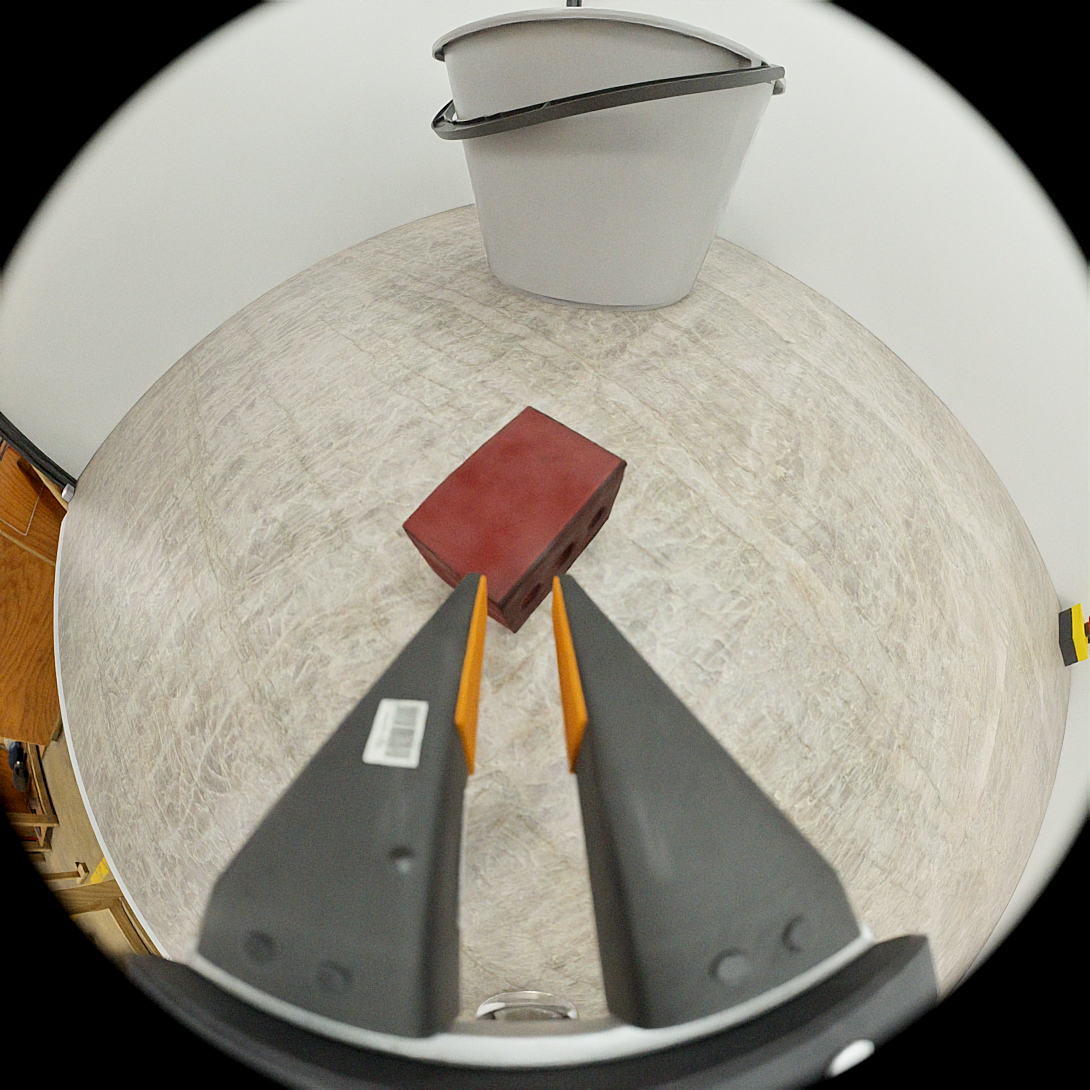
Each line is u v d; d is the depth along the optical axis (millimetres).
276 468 197
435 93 218
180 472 200
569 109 95
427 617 161
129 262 126
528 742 139
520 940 95
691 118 98
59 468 168
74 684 109
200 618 153
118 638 138
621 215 175
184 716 126
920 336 253
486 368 230
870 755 125
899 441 225
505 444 139
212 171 130
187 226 164
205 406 233
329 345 253
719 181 149
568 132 120
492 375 227
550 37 54
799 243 313
